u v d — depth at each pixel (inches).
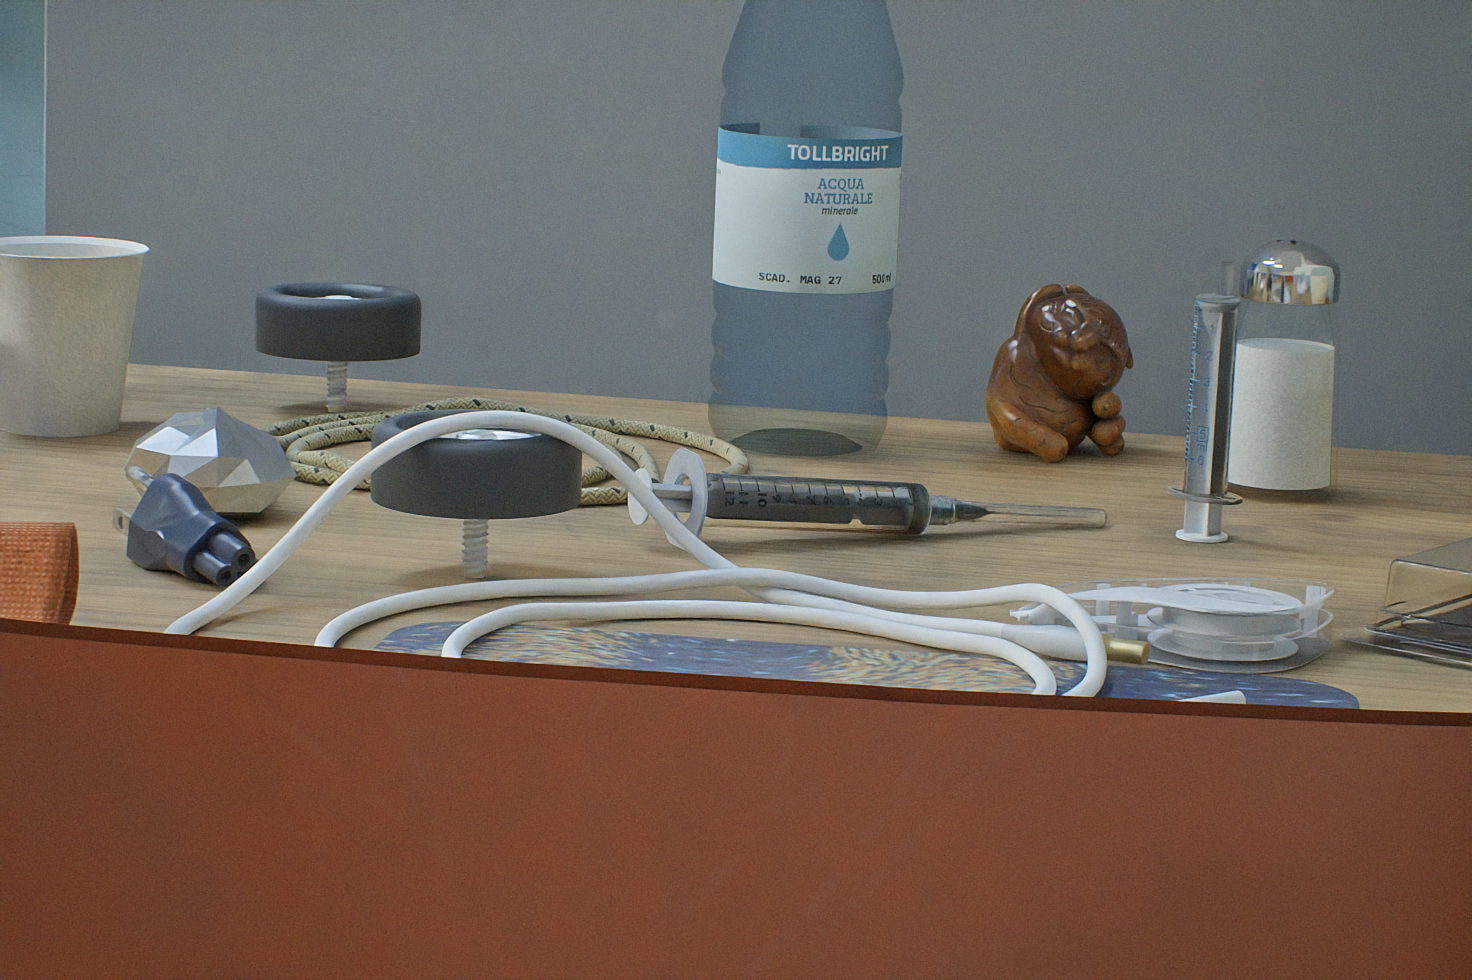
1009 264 55.25
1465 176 53.98
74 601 35.80
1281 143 54.30
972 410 55.76
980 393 55.69
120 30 56.63
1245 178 54.48
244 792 20.36
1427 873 19.82
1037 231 55.09
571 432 38.55
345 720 20.10
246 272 57.07
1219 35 54.13
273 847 20.43
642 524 41.34
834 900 20.04
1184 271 54.87
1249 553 42.75
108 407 47.66
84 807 20.59
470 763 20.04
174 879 20.62
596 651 35.67
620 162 55.85
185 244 57.13
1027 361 48.71
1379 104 53.97
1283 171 54.37
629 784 19.96
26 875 20.81
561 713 19.88
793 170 47.19
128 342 47.84
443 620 37.33
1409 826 19.73
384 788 20.18
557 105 55.83
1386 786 19.66
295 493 44.04
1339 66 53.96
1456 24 53.58
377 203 56.54
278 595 38.20
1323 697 34.98
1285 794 19.70
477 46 55.84
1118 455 49.36
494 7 55.69
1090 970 20.06
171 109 56.75
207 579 38.73
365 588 38.73
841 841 19.92
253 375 53.27
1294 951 19.98
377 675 19.98
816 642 37.03
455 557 40.58
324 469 44.60
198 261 57.15
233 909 20.60
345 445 47.59
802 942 20.14
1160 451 49.83
